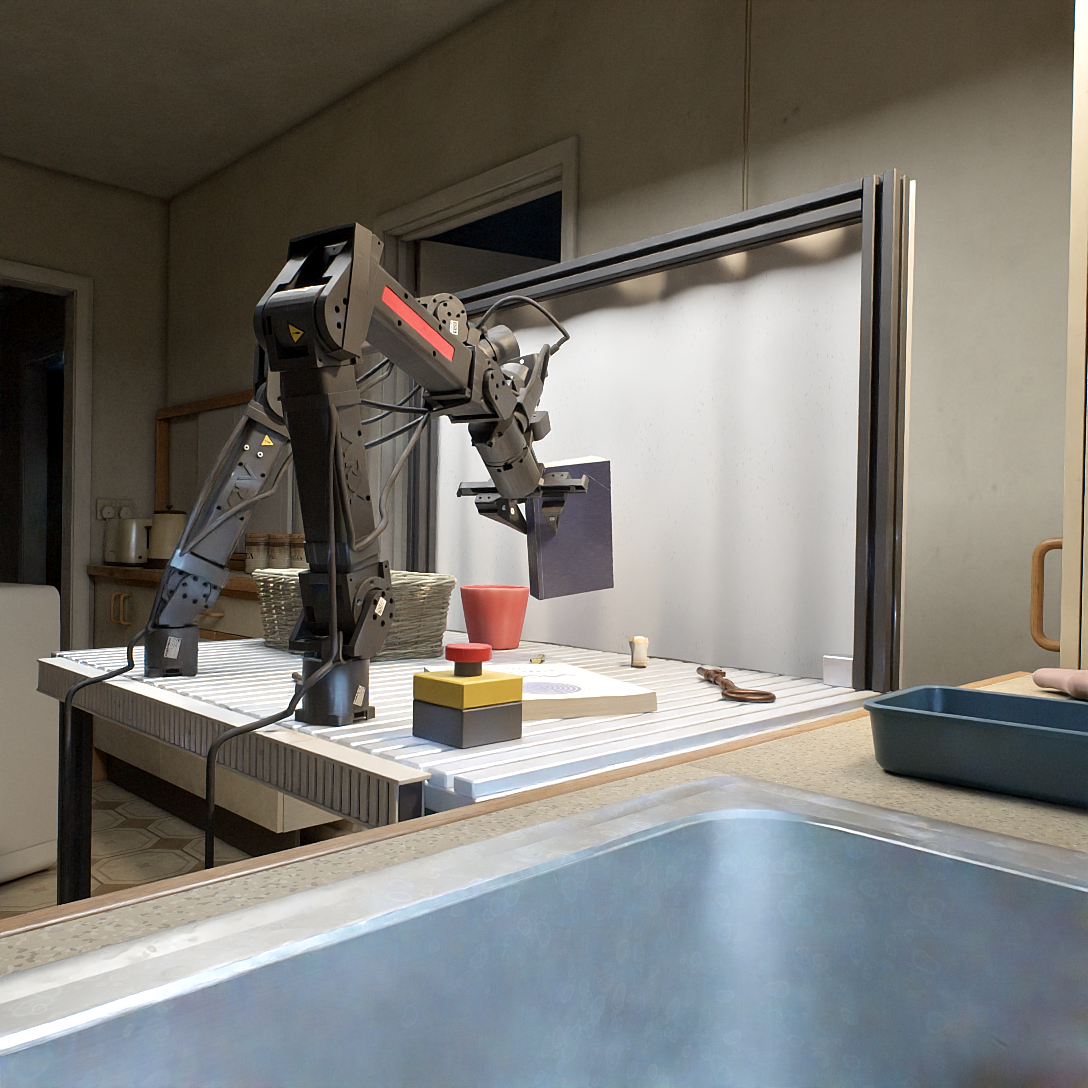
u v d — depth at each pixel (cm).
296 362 81.2
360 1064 30.5
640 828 41.7
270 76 295.4
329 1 253.5
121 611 356.7
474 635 144.1
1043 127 155.8
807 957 43.6
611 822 42.5
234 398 350.9
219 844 313.1
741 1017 44.0
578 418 150.3
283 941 29.4
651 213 215.3
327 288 79.6
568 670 108.6
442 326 96.0
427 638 132.4
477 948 34.2
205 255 381.0
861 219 113.4
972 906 38.7
